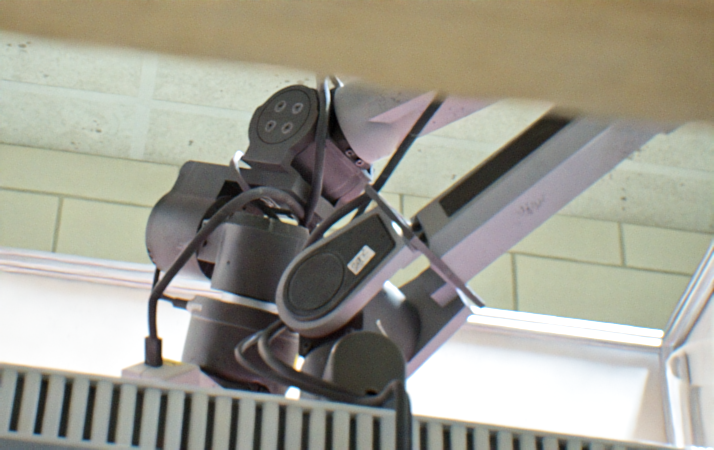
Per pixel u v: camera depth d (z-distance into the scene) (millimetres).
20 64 3312
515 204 1158
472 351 2273
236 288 1249
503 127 3365
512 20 277
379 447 1023
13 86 3353
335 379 1100
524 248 3470
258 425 1021
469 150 3416
